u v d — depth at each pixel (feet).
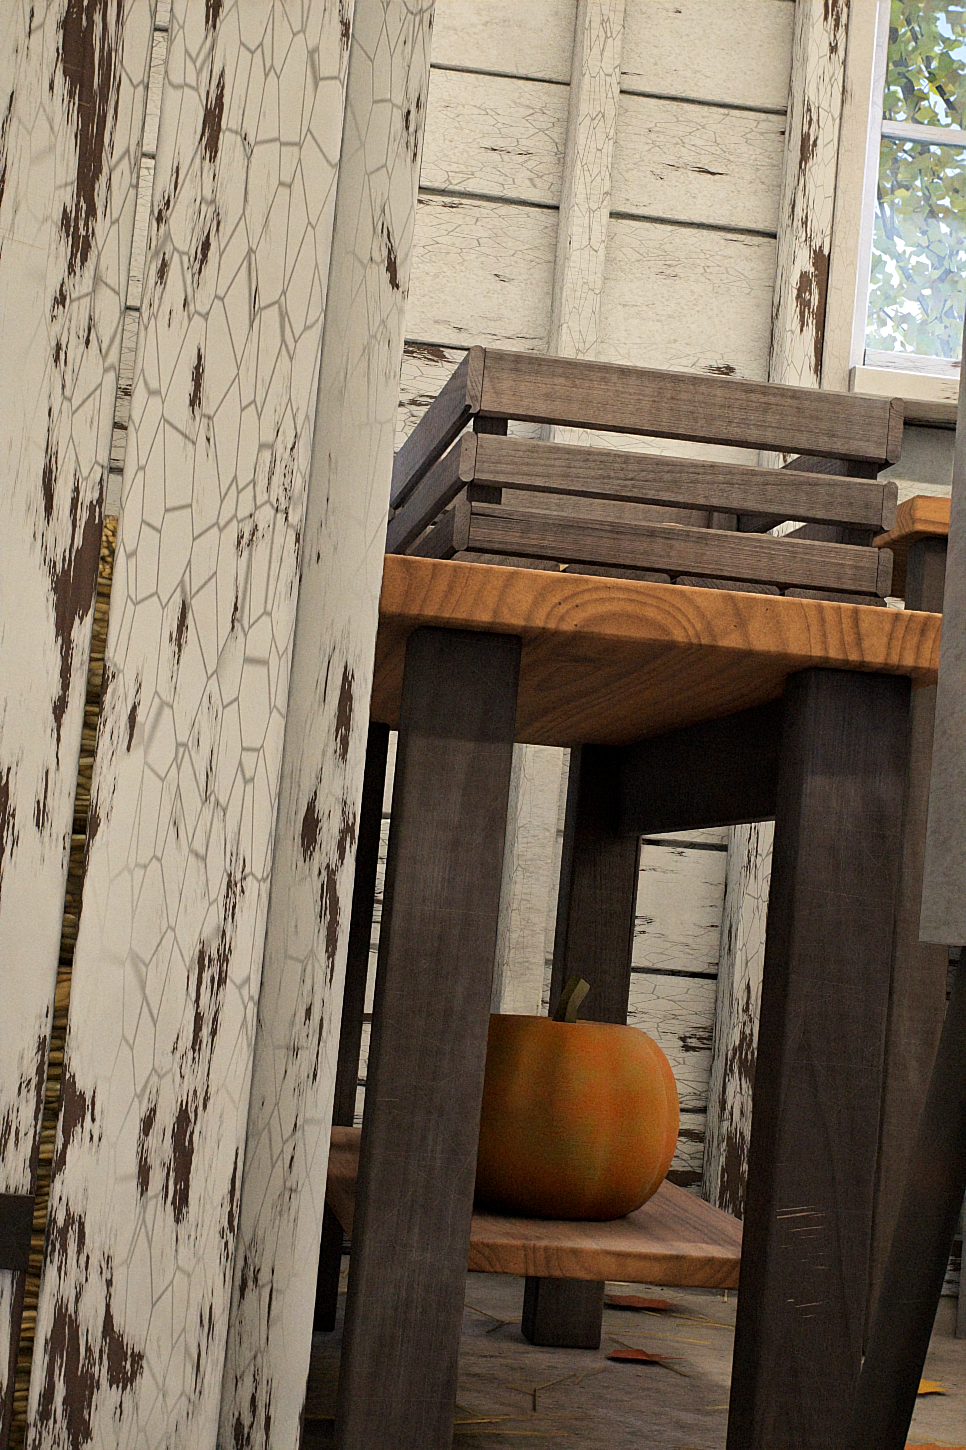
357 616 4.277
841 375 10.148
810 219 10.188
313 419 3.933
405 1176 5.125
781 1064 5.260
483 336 10.285
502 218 10.333
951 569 3.461
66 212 3.896
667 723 7.082
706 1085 10.191
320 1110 4.206
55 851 3.821
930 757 8.447
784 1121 5.245
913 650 5.259
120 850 3.828
